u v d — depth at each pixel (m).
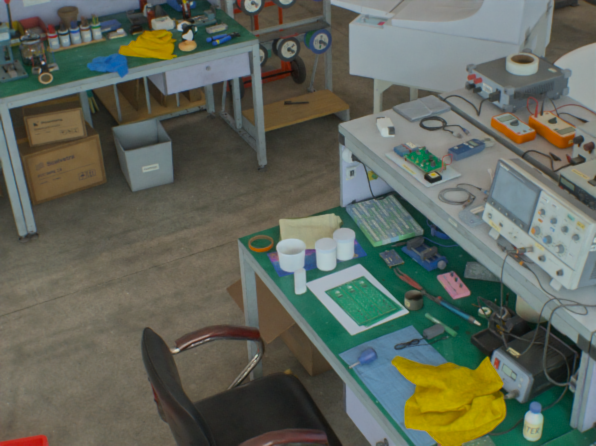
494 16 4.378
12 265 4.554
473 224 2.706
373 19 4.791
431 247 3.123
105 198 5.044
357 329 2.848
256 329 3.175
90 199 5.040
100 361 3.957
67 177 5.036
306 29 5.426
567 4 7.140
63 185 5.044
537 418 2.418
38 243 4.705
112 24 5.026
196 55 4.691
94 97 6.085
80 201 5.026
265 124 5.401
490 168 2.966
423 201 2.865
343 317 2.898
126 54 4.686
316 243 3.086
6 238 4.751
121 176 5.233
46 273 4.491
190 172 5.248
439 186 2.885
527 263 2.541
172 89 4.725
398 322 2.871
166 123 5.751
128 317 4.196
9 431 3.636
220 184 5.131
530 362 2.563
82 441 3.581
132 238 4.718
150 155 5.011
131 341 4.059
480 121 3.221
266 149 5.443
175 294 4.326
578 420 2.476
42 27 4.938
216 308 4.231
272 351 3.978
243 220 4.826
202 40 4.815
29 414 3.709
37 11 4.960
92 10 5.101
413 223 3.282
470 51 4.525
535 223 2.468
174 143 5.535
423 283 3.030
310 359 3.800
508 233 2.567
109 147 5.518
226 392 3.168
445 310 2.913
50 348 4.036
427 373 2.610
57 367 3.934
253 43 4.815
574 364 2.612
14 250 4.660
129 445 3.557
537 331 2.670
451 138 3.137
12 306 4.287
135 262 4.545
